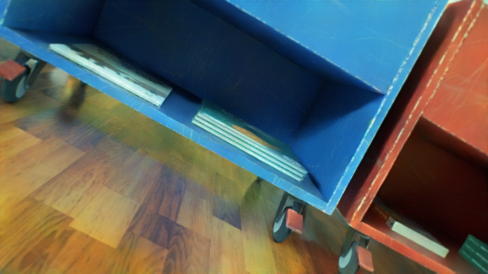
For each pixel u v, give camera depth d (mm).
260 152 824
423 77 785
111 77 760
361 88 887
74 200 573
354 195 836
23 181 549
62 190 581
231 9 807
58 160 661
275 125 1251
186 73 1215
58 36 916
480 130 777
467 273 892
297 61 1139
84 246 489
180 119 786
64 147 719
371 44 742
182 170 948
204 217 762
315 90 1237
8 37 719
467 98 766
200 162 1090
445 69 754
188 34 1195
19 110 765
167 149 1039
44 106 855
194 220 726
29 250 433
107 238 530
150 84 917
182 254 594
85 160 716
